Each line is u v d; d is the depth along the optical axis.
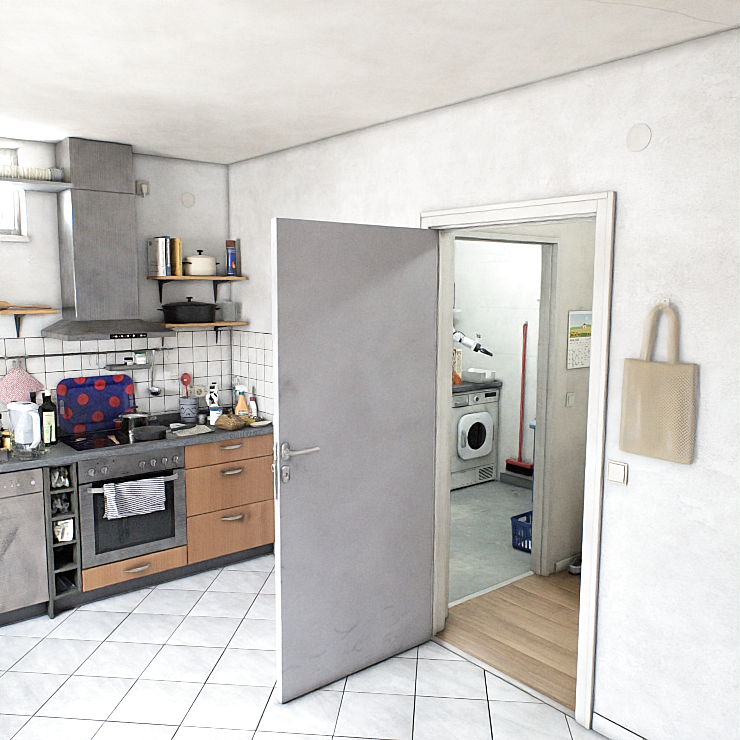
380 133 3.520
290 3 2.020
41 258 4.046
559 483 4.294
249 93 2.966
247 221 4.579
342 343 2.967
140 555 4.005
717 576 2.374
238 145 4.064
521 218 2.875
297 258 2.786
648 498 2.547
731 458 2.310
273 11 2.080
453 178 3.164
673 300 2.422
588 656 2.770
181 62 2.558
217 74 2.701
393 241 3.090
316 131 3.688
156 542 4.035
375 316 3.066
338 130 3.662
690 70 2.320
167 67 2.617
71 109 3.248
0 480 3.483
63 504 3.749
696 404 2.386
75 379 4.210
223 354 4.828
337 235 2.897
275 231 2.718
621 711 2.699
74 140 3.856
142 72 2.680
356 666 3.193
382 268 3.065
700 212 2.329
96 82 2.814
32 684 3.101
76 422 4.221
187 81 2.795
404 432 3.241
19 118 3.427
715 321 2.317
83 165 3.898
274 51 2.434
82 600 3.869
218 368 4.815
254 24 2.184
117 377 4.368
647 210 2.470
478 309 6.433
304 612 2.976
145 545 3.995
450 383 3.591
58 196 4.033
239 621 3.691
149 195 4.405
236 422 4.324
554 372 4.135
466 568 4.399
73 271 3.924
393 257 3.099
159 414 4.579
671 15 2.098
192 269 4.442
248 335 4.667
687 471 2.428
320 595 3.022
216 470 4.234
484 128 3.006
